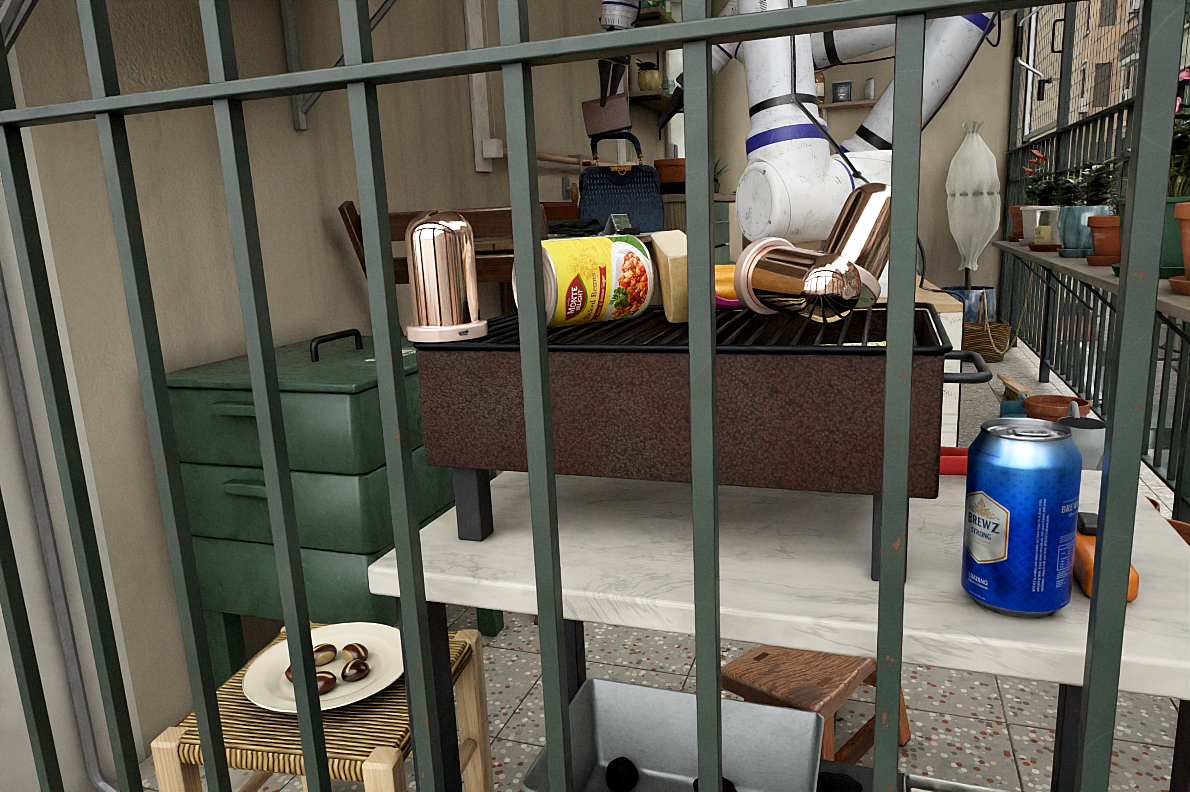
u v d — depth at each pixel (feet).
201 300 4.395
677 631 1.889
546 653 1.839
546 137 8.782
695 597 1.684
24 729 3.539
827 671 3.531
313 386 3.682
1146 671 1.564
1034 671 1.635
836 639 1.762
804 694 3.350
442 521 2.464
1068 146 10.458
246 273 1.895
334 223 5.439
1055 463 1.634
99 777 3.810
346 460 3.729
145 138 4.036
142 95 1.866
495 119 7.629
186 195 4.282
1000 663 1.655
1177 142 5.114
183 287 4.279
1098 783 1.490
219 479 4.020
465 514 2.285
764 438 1.904
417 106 6.359
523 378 1.710
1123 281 1.320
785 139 4.982
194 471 4.065
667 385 1.957
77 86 3.690
